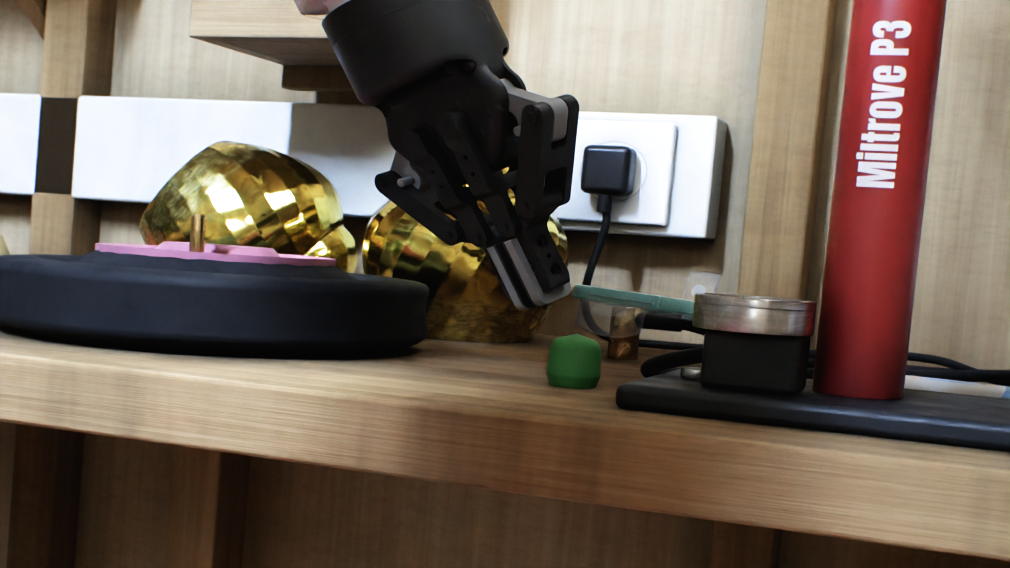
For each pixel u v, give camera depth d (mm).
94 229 1162
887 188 539
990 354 914
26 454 1155
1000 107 908
